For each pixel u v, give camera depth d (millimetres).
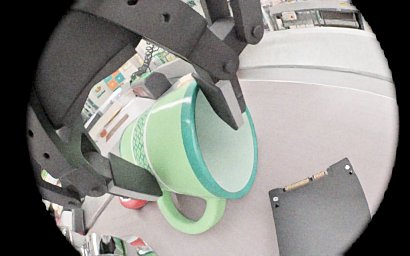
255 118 169
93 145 54
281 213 81
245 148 135
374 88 94
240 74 272
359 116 93
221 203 93
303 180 91
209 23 57
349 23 1007
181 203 134
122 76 5357
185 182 75
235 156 136
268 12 1820
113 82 5156
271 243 72
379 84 90
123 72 5708
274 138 137
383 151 58
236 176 117
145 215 140
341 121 104
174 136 70
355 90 112
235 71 55
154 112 90
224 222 101
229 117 74
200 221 92
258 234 82
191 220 108
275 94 181
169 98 86
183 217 113
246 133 137
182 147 67
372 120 80
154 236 114
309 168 98
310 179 91
